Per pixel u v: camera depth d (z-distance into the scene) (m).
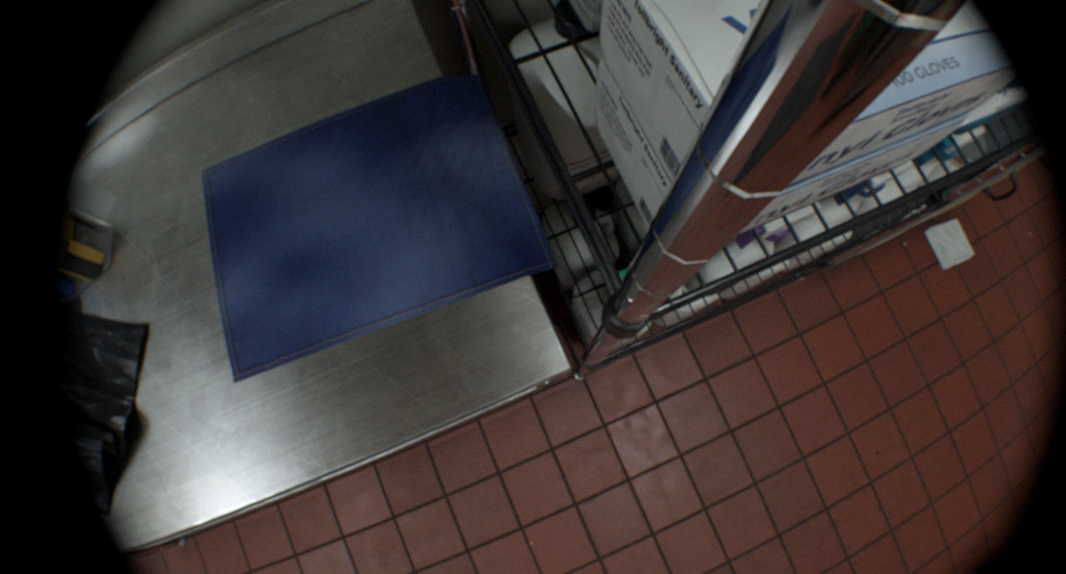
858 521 1.152
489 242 0.374
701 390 1.232
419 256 0.372
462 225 0.378
